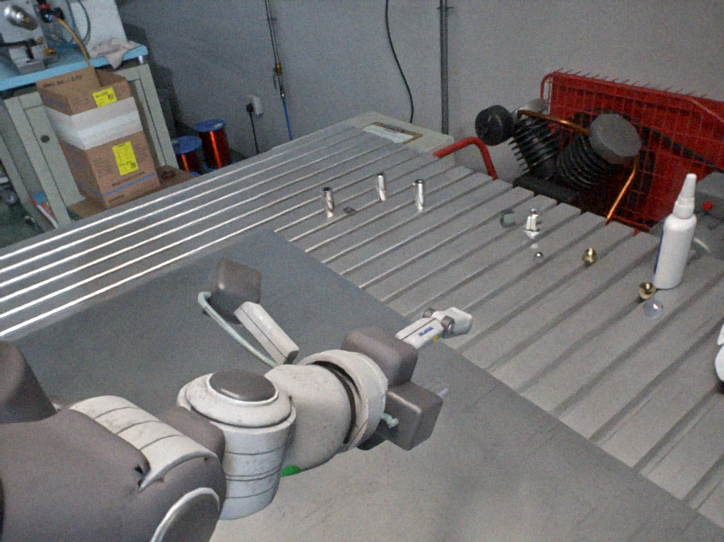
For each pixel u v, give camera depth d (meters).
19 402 0.268
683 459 0.460
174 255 0.786
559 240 0.729
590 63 1.477
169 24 3.334
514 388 0.536
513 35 1.616
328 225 0.822
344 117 2.394
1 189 2.974
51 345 0.621
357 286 0.657
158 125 2.174
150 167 1.965
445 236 0.762
